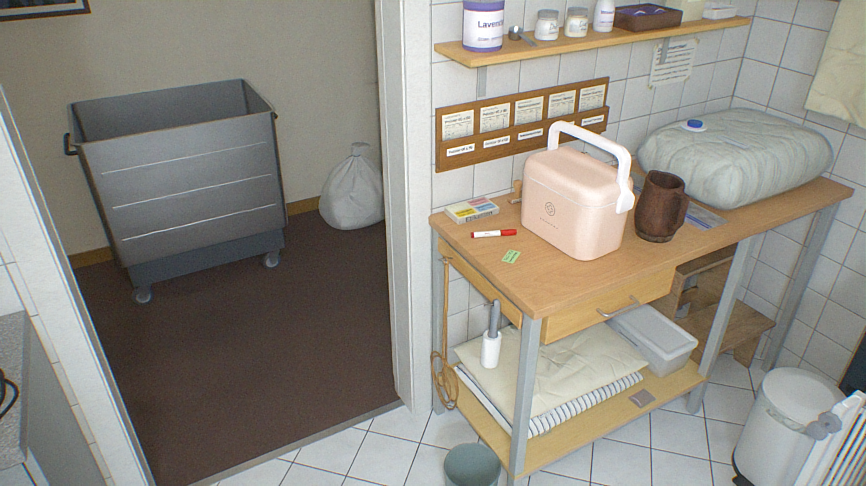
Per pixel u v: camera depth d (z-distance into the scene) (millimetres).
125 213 2547
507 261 1636
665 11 1777
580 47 1603
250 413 2285
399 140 1721
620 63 1972
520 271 1596
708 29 1819
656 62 2042
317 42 3206
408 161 1720
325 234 3413
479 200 1891
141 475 1768
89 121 2808
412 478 2043
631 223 1816
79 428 1598
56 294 1398
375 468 2077
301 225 3498
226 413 2284
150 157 2489
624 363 2046
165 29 2819
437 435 2200
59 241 1465
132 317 2773
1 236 1295
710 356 2127
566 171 1619
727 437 2194
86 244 3096
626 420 2013
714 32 2129
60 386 1525
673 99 2187
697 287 2618
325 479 2038
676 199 1648
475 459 1907
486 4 1450
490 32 1487
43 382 1358
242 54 3044
